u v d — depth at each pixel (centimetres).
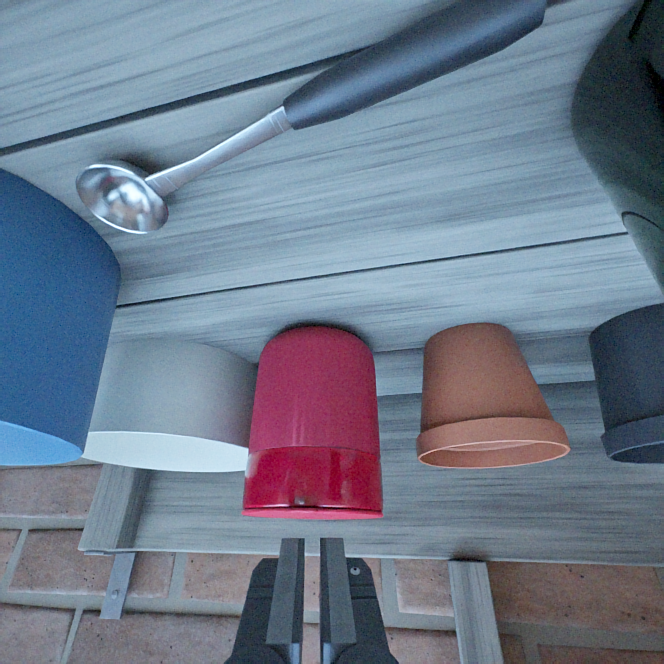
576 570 30.2
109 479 38.5
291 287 21.8
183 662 33.7
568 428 32.7
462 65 10.2
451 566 29.4
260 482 20.2
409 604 31.8
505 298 22.4
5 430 20.2
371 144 13.7
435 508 32.2
